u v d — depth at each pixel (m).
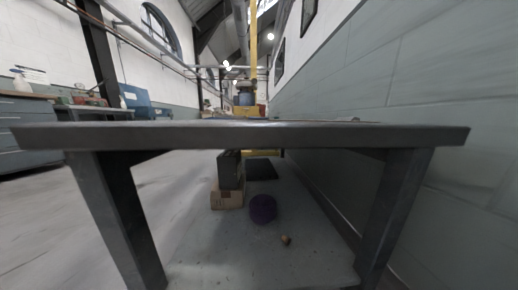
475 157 0.210
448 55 0.239
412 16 0.293
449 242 0.238
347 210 0.524
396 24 0.329
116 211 0.189
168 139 0.145
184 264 0.339
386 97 0.363
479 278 0.203
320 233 0.444
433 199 0.263
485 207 0.199
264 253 0.375
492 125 0.193
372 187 0.410
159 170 1.243
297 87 1.141
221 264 0.342
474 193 0.210
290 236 0.433
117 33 2.077
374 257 0.275
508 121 0.180
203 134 0.147
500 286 0.183
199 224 0.476
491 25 0.191
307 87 0.924
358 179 0.469
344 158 0.546
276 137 0.156
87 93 1.709
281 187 0.755
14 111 0.965
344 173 0.545
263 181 0.826
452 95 0.235
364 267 0.300
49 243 0.488
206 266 0.336
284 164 1.141
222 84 9.159
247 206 0.585
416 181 0.221
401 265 0.320
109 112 1.690
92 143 0.139
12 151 0.940
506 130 0.181
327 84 0.667
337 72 0.582
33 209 0.669
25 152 1.017
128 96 2.419
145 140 0.143
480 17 0.200
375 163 0.400
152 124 0.141
